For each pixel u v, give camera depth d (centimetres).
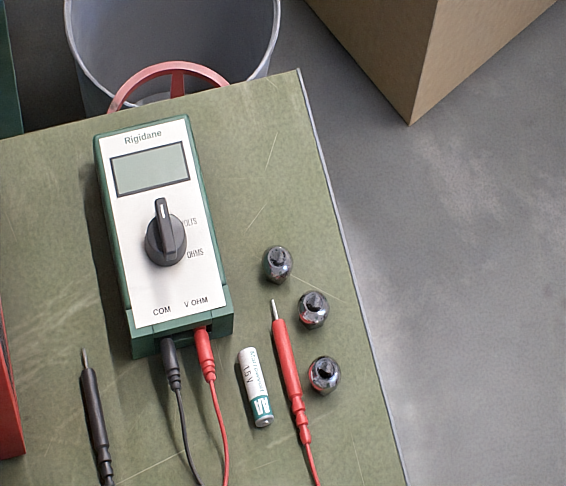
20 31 217.4
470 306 204.0
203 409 101.1
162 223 99.6
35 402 100.3
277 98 111.8
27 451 98.8
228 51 202.1
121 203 103.0
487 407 198.0
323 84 217.2
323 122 214.5
